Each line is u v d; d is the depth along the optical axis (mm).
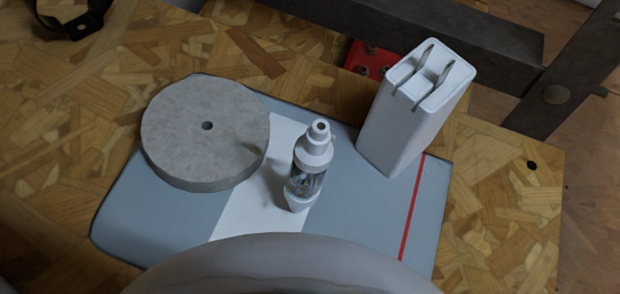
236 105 295
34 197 259
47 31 315
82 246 251
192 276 86
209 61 326
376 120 279
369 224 285
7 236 246
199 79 300
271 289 53
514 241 296
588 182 1250
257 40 342
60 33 316
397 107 260
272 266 86
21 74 296
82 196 265
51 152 274
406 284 91
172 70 317
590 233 1173
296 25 723
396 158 285
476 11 379
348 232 280
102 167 275
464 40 360
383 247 279
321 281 55
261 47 340
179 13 342
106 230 257
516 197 313
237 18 710
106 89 301
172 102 289
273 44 343
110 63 311
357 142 304
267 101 317
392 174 297
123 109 296
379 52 721
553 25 1542
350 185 296
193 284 54
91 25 322
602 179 1263
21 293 233
